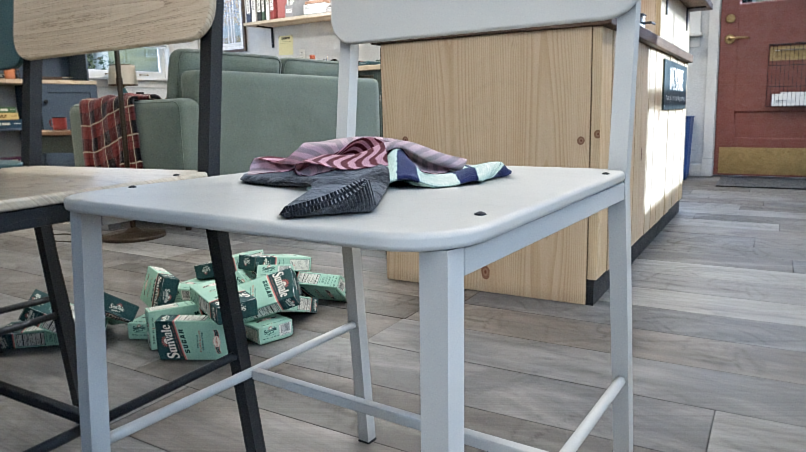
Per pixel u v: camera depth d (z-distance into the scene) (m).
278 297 1.437
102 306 0.588
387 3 0.811
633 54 0.655
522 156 1.681
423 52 1.782
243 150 3.073
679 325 1.483
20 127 5.078
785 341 1.362
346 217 0.406
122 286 1.949
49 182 0.689
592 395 1.135
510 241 0.424
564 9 0.682
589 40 1.545
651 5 2.230
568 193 0.503
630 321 0.712
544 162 1.652
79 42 0.861
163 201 0.505
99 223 0.578
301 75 3.436
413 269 1.915
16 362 1.348
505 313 1.606
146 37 0.795
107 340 1.477
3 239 2.774
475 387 1.182
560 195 0.489
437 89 1.778
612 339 0.716
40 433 1.038
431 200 0.474
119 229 2.954
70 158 5.422
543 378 1.213
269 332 1.430
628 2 0.644
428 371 0.367
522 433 1.009
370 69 5.175
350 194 0.402
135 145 2.879
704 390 1.140
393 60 1.836
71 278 2.060
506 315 1.590
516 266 1.740
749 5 4.261
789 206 3.142
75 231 0.570
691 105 4.548
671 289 1.775
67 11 0.871
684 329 1.455
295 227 0.387
